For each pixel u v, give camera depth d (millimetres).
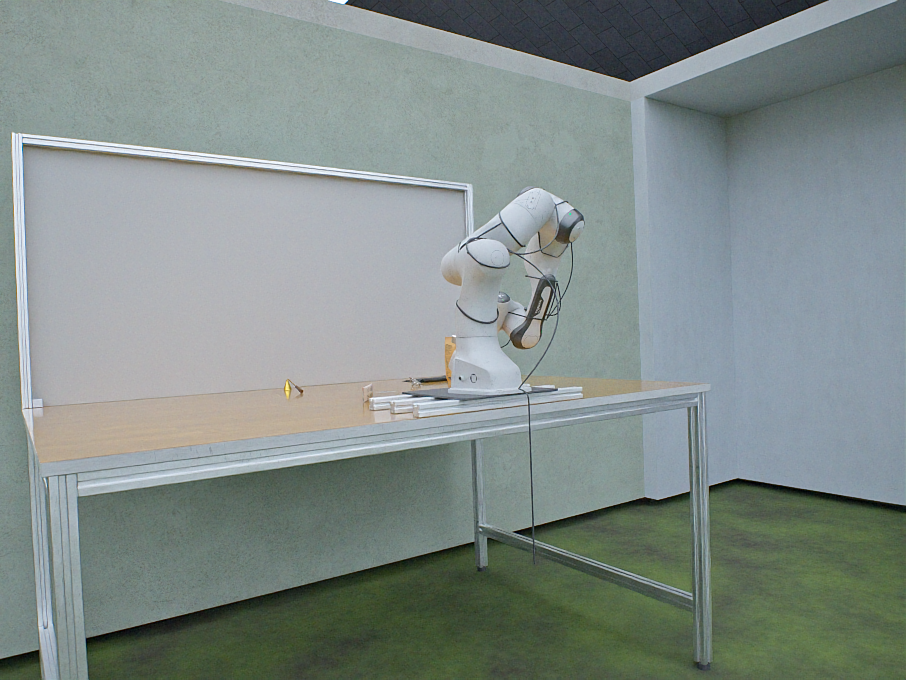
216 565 2635
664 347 4068
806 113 4018
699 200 4290
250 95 2736
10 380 2249
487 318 1710
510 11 6452
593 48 6493
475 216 3387
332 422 1487
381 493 3061
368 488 3023
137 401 2230
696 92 3945
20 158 2097
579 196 3810
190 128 2599
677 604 2182
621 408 1904
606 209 3936
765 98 4083
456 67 3332
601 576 2459
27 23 2285
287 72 2828
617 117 4004
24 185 2128
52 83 2329
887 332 3694
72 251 2206
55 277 2176
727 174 4474
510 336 2108
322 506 2895
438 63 3270
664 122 4100
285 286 2626
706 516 2112
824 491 4016
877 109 3687
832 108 3890
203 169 2452
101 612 2397
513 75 3543
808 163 4022
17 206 2093
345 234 2776
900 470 3662
